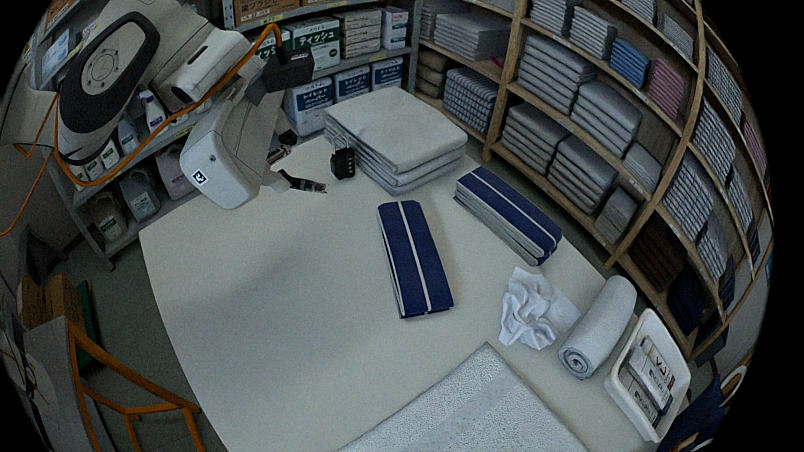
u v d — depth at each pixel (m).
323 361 0.414
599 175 1.320
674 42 0.541
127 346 1.111
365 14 1.423
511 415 0.360
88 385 0.907
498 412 0.364
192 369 0.387
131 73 0.174
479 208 0.546
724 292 0.655
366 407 0.379
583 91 1.169
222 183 0.267
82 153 0.207
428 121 0.612
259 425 0.352
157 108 1.122
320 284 0.483
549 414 0.354
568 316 0.452
